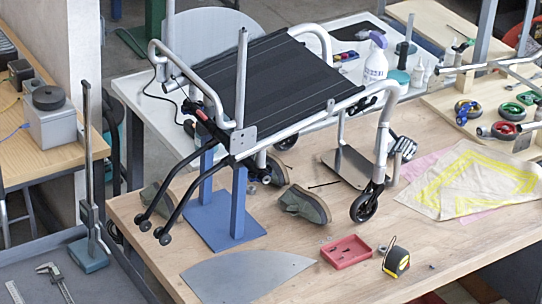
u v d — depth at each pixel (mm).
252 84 2773
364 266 2790
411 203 3045
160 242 2743
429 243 2888
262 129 2607
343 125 3243
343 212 2995
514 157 3246
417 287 2728
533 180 3145
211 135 2809
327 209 2906
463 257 2841
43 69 3710
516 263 3364
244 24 2907
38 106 3234
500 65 3546
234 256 2797
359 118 3448
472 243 2896
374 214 2993
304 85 2745
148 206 2959
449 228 2951
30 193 4144
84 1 3400
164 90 2832
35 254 2922
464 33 3989
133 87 3554
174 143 3267
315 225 2936
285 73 2800
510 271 3400
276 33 2963
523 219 3003
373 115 3469
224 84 2784
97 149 3285
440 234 2925
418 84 3632
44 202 4073
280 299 2661
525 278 3342
